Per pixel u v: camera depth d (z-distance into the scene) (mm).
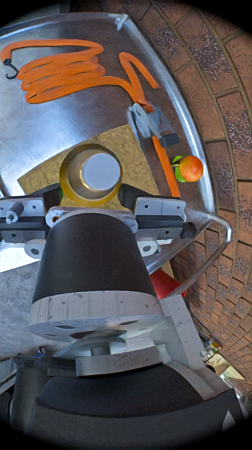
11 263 545
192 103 270
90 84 194
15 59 106
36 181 224
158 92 251
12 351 1159
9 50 85
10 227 83
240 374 651
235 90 150
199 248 674
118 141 258
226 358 924
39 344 1296
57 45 123
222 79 150
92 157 95
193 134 316
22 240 92
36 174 220
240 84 130
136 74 216
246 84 117
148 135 275
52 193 131
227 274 535
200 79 192
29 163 212
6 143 180
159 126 235
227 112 207
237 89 145
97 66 179
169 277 764
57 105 193
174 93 261
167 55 190
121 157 271
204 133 312
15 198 84
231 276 520
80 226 59
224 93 178
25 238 80
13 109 160
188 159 283
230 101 179
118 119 246
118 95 226
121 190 153
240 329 545
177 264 1060
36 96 166
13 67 112
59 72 159
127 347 2039
